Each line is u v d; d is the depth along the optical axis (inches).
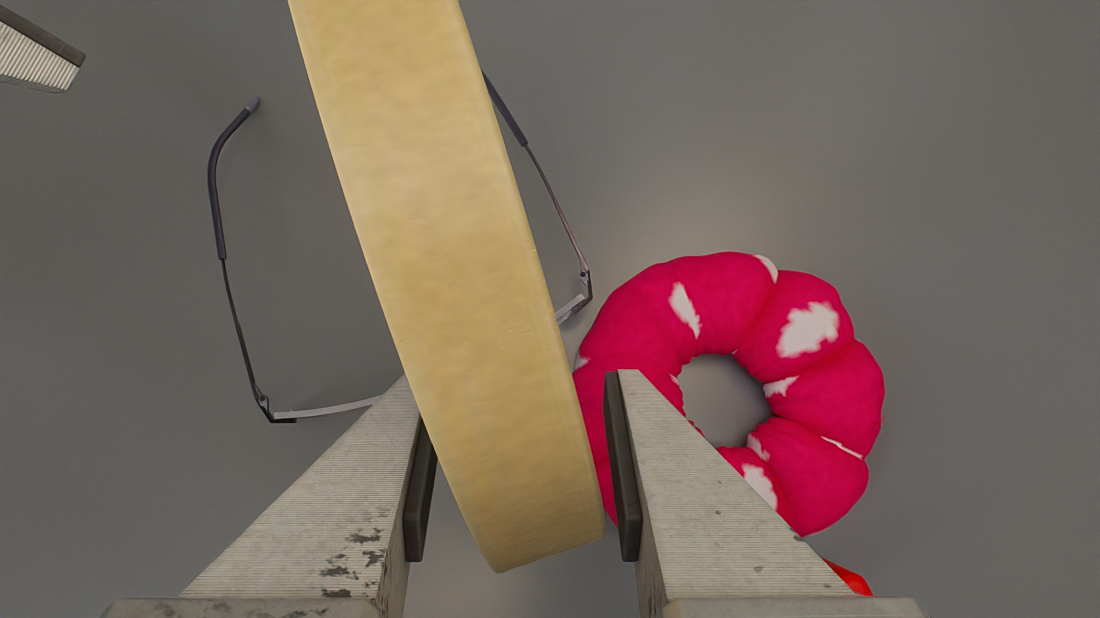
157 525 12.02
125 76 13.23
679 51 13.12
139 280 12.65
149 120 13.10
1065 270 12.40
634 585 11.75
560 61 13.13
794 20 13.18
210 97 13.14
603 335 11.11
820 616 2.95
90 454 12.21
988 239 12.51
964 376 12.16
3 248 12.78
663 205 12.70
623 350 10.97
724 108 12.95
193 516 12.03
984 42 13.05
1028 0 13.16
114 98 13.17
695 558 3.35
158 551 11.95
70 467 12.19
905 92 12.93
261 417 12.26
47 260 12.74
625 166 12.82
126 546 11.98
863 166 12.74
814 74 13.01
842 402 10.77
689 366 12.26
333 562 3.28
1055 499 11.84
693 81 13.03
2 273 12.71
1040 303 12.32
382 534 3.44
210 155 11.98
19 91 13.23
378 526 3.49
